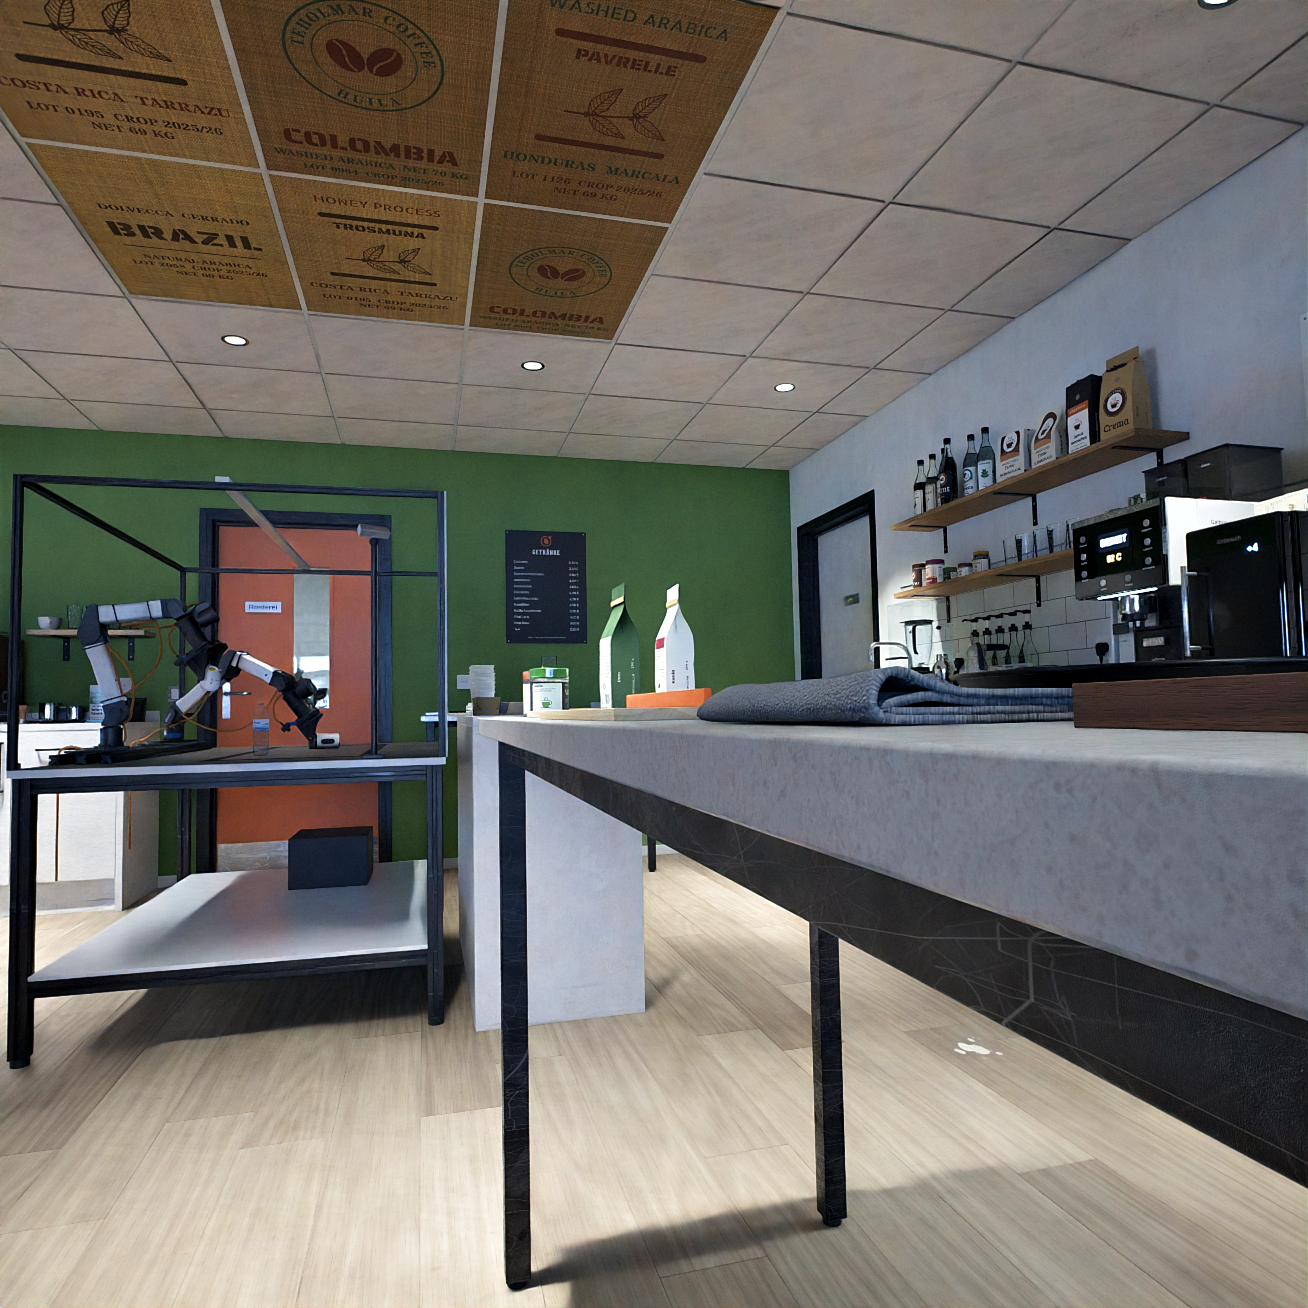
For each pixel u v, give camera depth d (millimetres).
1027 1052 2266
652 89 2263
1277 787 96
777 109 2334
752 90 2260
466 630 5268
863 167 2594
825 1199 1519
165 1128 1939
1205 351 2764
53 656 4672
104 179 2589
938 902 227
